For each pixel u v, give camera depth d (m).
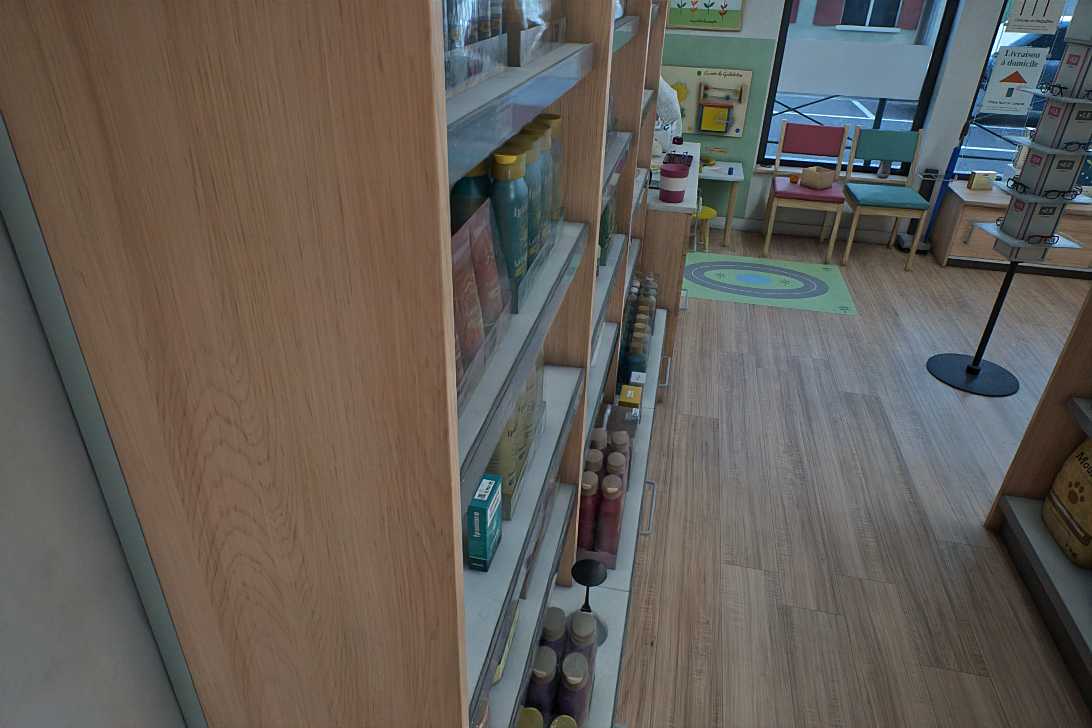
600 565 1.430
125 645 0.637
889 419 3.094
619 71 1.781
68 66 0.404
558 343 1.300
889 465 2.802
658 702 1.860
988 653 2.032
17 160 0.443
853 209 4.597
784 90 4.931
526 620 1.146
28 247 0.473
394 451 0.495
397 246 0.417
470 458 0.604
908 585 2.250
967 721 1.843
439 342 0.444
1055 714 1.869
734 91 4.844
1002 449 2.924
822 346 3.684
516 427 0.909
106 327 0.493
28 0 0.390
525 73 0.735
